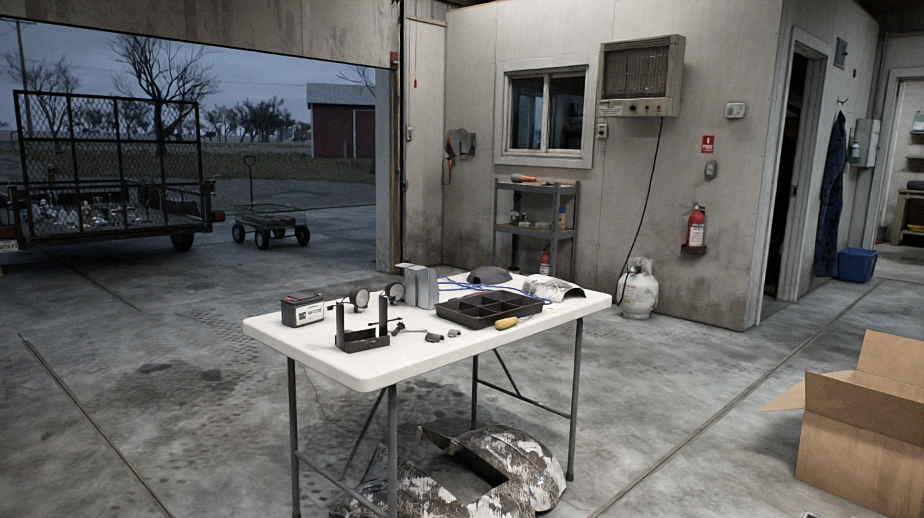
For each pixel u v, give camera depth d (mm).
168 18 3926
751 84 3943
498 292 2084
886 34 5847
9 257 6142
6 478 2216
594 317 4484
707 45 4110
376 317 1864
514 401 2984
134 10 3775
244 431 2614
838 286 5713
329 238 7805
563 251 5175
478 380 2577
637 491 2228
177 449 2450
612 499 2173
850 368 3551
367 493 1906
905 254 7619
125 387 3041
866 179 6136
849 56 5202
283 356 3527
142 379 3146
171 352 3549
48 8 3453
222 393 2997
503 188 5145
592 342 3911
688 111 4259
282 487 2200
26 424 2631
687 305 4443
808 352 3815
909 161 8407
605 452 2507
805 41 4168
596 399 3031
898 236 8260
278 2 4459
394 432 1549
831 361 3661
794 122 5075
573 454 2266
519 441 2254
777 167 4139
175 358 3455
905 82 8328
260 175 19494
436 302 1976
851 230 6284
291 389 1909
